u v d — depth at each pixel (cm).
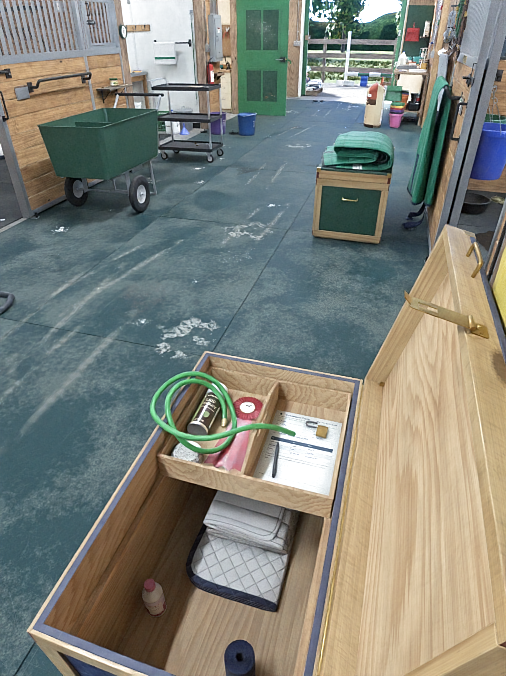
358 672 72.1
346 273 302.4
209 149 544.5
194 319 255.5
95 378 212.8
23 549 141.7
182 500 146.8
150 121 401.5
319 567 101.7
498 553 38.4
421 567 64.6
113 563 102.6
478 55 235.8
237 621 120.2
